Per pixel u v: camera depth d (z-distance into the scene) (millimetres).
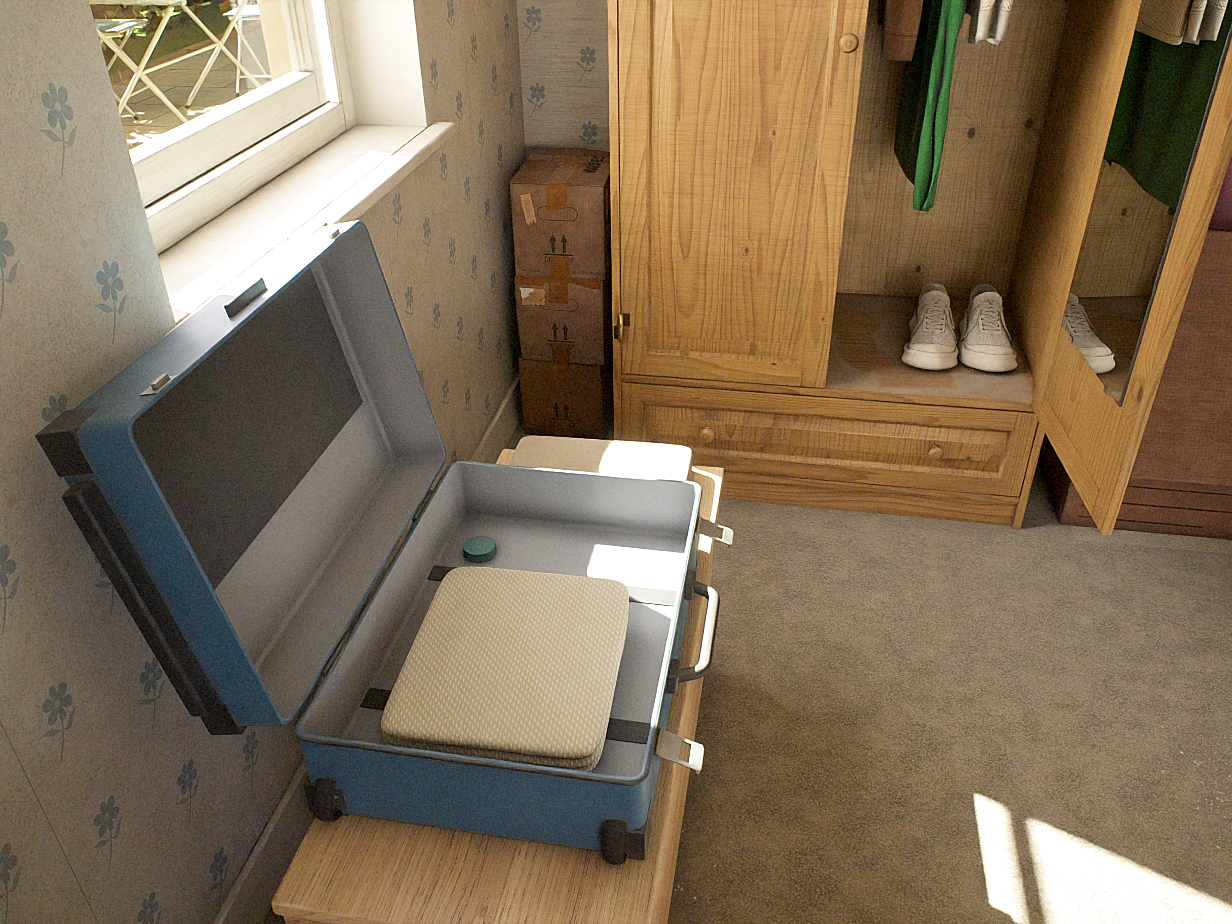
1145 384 1614
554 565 1465
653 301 2197
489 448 2503
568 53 2499
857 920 1516
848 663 1973
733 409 2298
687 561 1316
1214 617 2073
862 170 2499
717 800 1703
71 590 1057
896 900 1543
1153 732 1817
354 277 1384
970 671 1951
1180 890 1552
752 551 2276
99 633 1108
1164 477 2039
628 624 1356
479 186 2294
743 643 2024
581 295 2456
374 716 1223
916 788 1720
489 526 1547
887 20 1871
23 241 950
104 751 1134
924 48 2168
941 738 1811
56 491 1022
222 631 1004
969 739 1809
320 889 1056
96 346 1063
